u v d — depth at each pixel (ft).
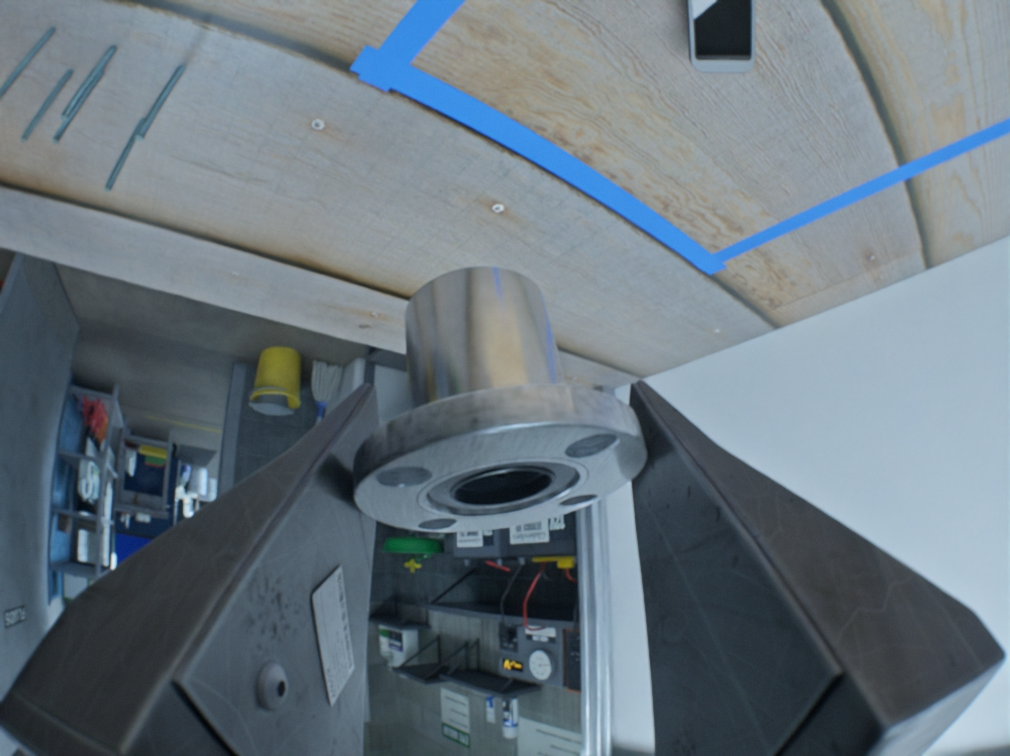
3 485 3.732
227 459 8.065
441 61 0.901
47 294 4.825
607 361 2.514
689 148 1.143
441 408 0.207
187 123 0.942
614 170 1.237
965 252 1.420
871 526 1.615
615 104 1.021
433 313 0.279
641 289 1.836
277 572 0.167
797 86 0.899
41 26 0.500
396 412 8.836
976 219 1.211
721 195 1.311
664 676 0.228
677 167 1.214
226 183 1.174
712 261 1.643
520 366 0.257
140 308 6.474
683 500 0.221
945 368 1.478
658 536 0.253
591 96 1.001
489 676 6.411
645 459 0.260
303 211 1.336
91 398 9.287
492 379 0.249
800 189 1.249
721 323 2.115
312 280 1.697
